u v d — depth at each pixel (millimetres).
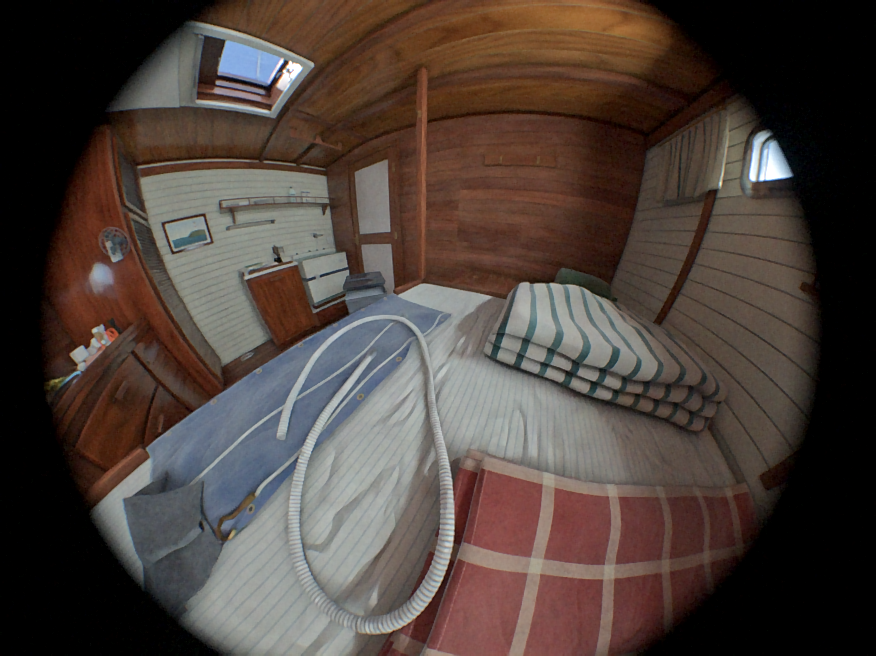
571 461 197
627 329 309
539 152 702
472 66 338
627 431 212
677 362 177
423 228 885
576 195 734
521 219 997
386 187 1342
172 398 332
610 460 178
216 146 441
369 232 1712
